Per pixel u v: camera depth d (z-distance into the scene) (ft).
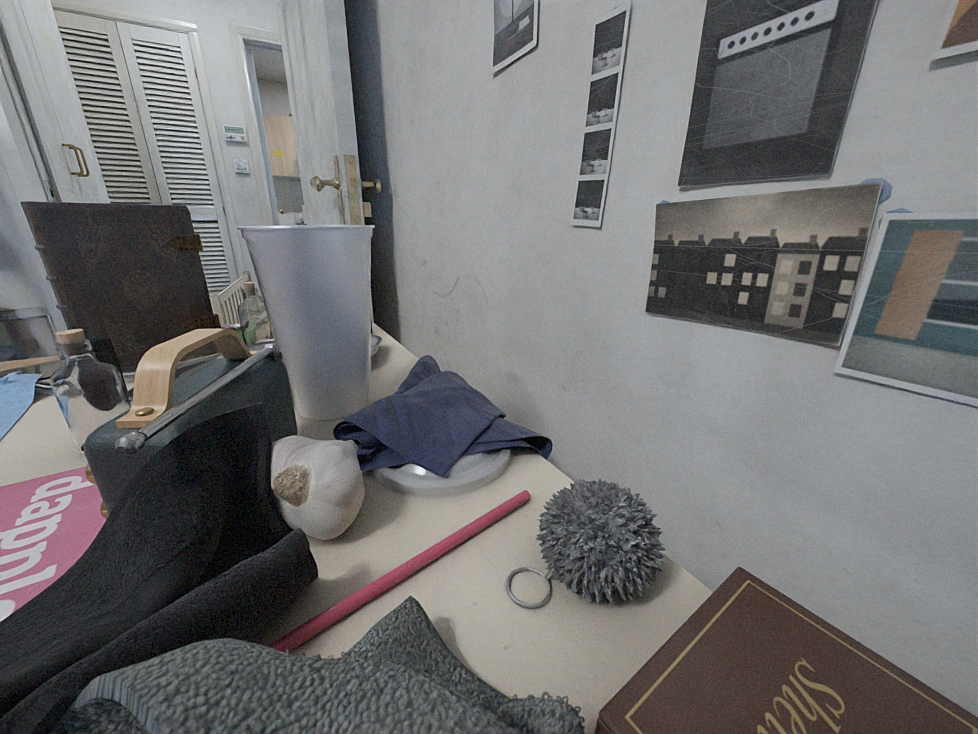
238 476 0.730
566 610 0.617
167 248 1.601
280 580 0.540
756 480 1.043
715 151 0.987
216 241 8.644
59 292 1.395
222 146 8.167
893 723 0.372
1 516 0.789
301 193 15.330
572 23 1.321
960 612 0.751
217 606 0.469
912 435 0.769
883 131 0.735
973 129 0.645
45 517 0.786
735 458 1.083
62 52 5.393
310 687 0.329
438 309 2.741
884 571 0.841
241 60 7.877
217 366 0.922
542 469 0.967
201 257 8.568
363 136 3.606
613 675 0.528
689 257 1.095
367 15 2.998
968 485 0.715
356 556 0.717
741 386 1.037
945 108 0.667
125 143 7.492
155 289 1.592
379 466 0.927
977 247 0.657
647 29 1.098
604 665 0.540
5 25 3.594
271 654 0.349
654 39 1.086
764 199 0.912
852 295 0.807
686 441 1.207
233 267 8.890
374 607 0.622
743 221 0.960
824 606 0.952
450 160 2.228
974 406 0.694
